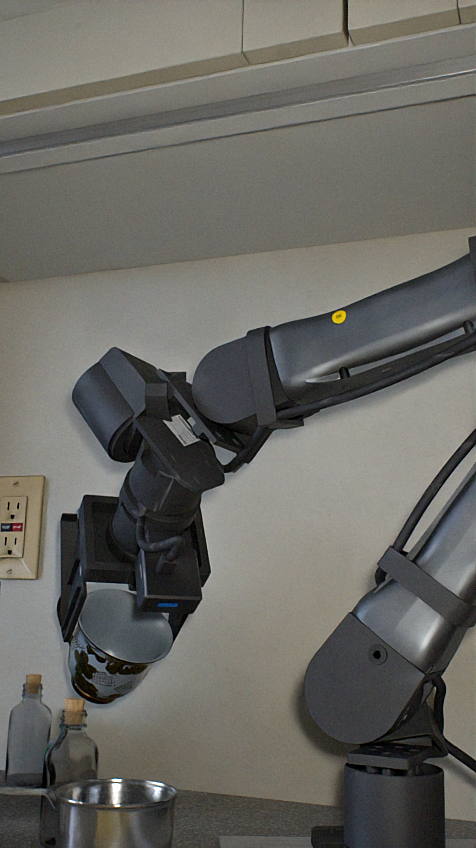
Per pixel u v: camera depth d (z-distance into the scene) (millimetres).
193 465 626
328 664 546
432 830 514
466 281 555
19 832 660
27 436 989
